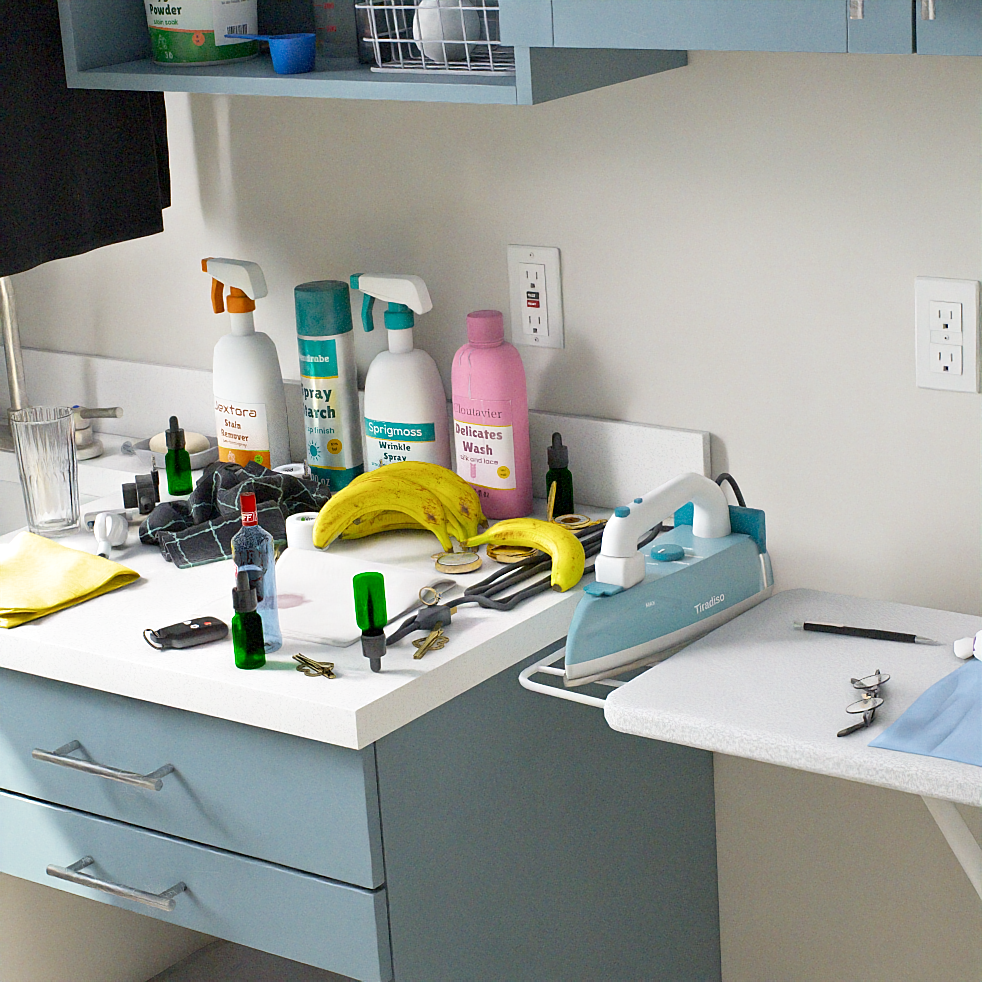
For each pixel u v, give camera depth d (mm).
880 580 2592
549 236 2724
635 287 2675
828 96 2476
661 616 2372
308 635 2405
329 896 2333
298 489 2754
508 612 2446
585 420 2740
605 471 2742
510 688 2436
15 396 3137
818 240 2527
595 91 2638
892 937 2704
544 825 2516
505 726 2437
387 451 2797
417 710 2295
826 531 2615
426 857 2356
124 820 2479
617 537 2350
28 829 2573
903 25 2045
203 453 2998
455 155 2771
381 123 2820
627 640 2347
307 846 2333
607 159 2652
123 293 3139
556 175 2697
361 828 2284
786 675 2266
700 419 2671
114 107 2896
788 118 2509
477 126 2742
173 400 3112
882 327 2510
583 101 2650
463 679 2349
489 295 2795
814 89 2483
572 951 2588
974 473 2493
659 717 2201
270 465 2920
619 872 2645
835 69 2464
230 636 2428
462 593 2509
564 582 2490
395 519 2711
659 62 2515
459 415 2733
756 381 2616
